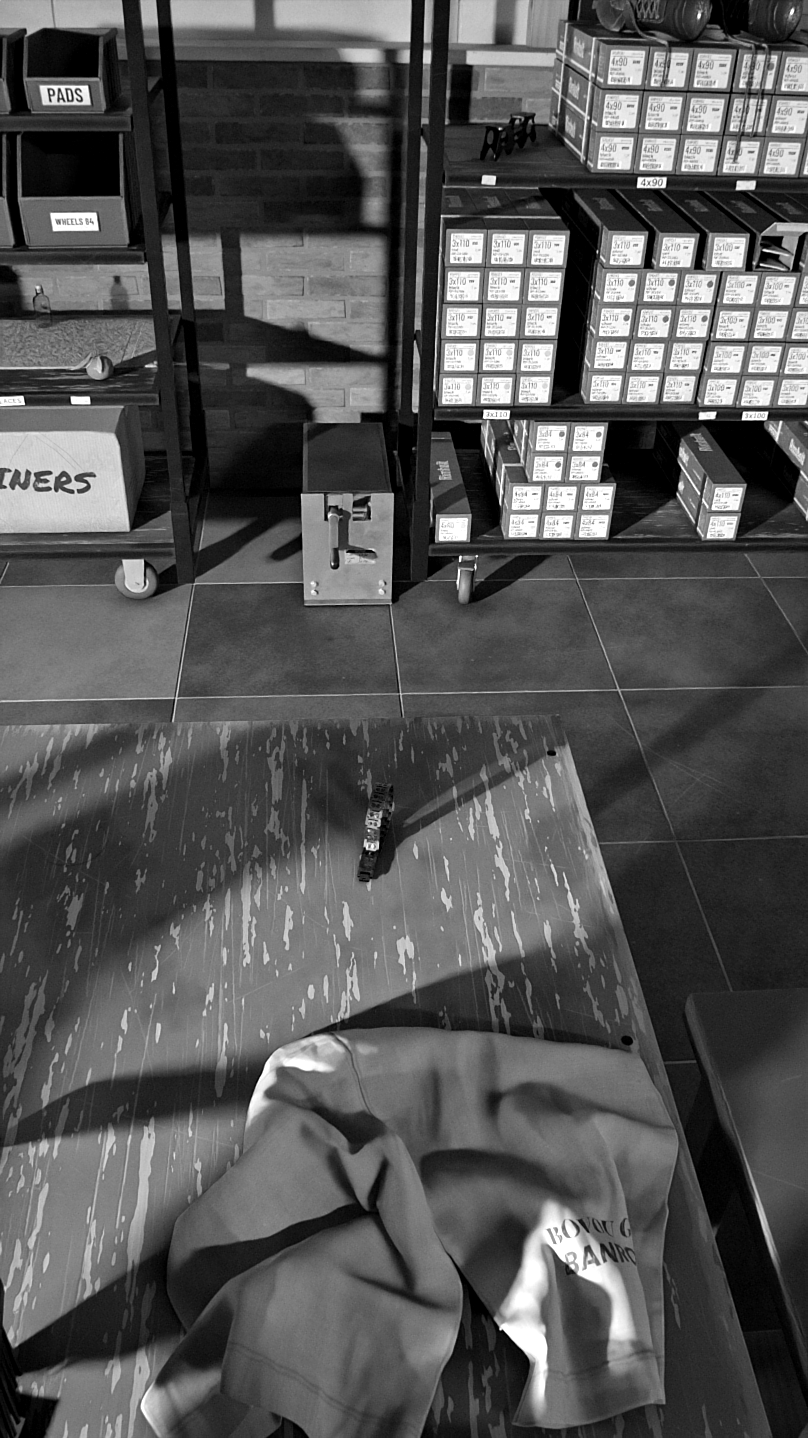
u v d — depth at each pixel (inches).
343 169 110.70
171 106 100.48
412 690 99.62
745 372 98.46
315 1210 27.55
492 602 111.98
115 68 87.34
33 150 90.91
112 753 42.49
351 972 34.33
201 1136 29.72
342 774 41.84
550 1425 24.03
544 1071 31.15
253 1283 25.11
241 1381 23.62
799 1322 25.74
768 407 100.49
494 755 42.95
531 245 90.65
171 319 111.83
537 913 36.47
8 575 114.06
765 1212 27.91
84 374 99.15
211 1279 26.37
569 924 36.11
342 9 107.11
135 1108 30.34
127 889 36.87
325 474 107.80
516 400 98.93
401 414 119.72
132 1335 25.54
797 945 76.71
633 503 114.51
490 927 35.94
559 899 36.99
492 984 34.08
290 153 109.46
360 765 42.28
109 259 88.77
